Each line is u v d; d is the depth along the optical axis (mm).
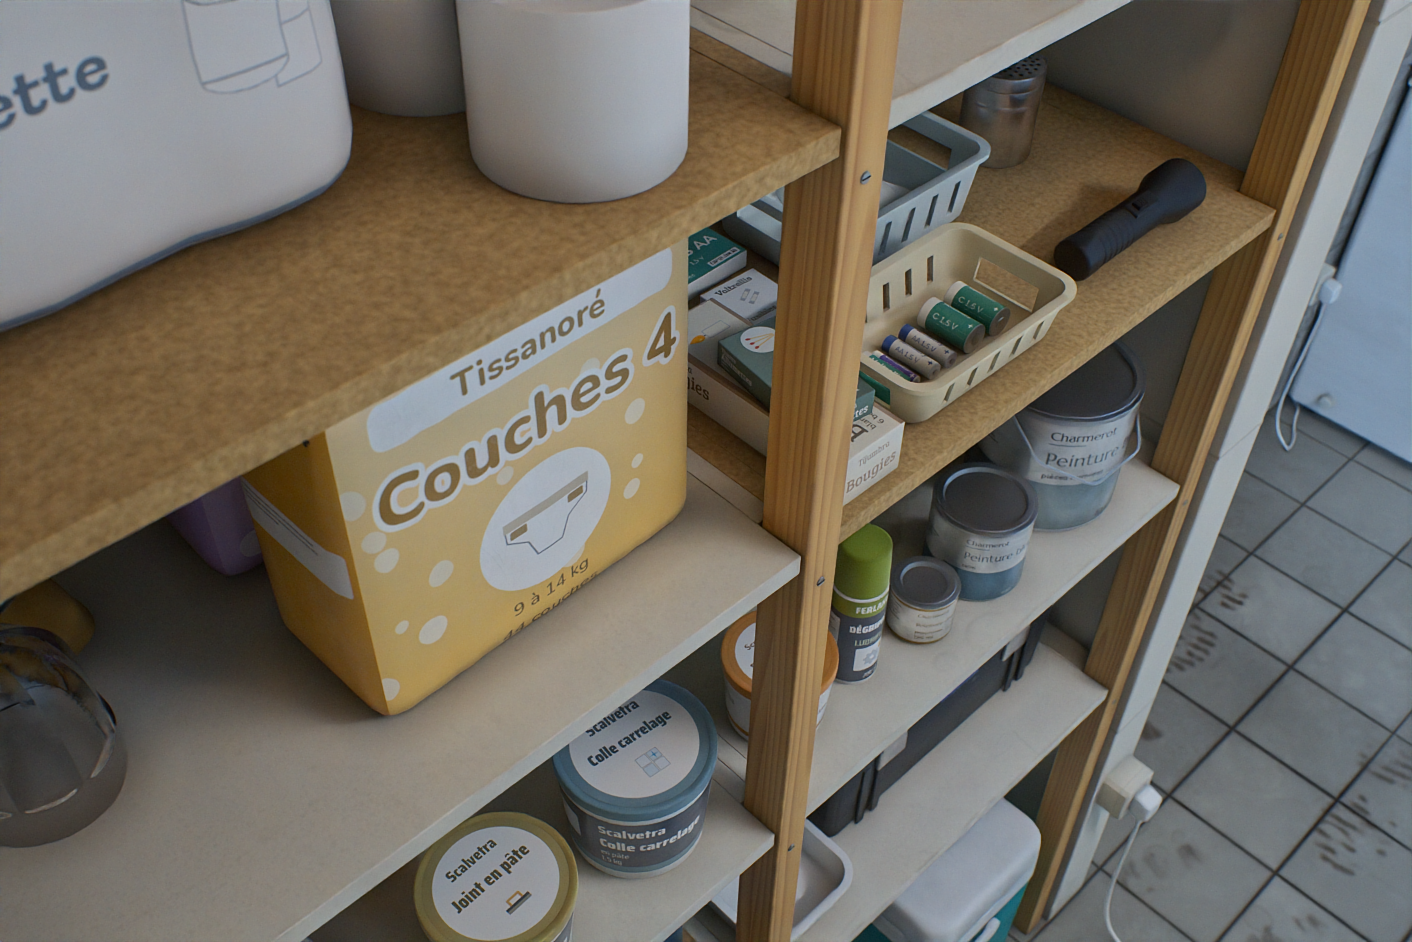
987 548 1351
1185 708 2530
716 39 810
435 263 650
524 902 1067
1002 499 1377
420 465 748
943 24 828
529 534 851
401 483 744
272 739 856
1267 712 2527
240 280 638
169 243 626
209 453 557
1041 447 1398
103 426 567
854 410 993
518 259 653
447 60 723
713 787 1247
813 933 1537
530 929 1051
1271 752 2465
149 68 576
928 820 1641
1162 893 2266
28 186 556
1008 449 1423
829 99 741
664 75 662
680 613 933
